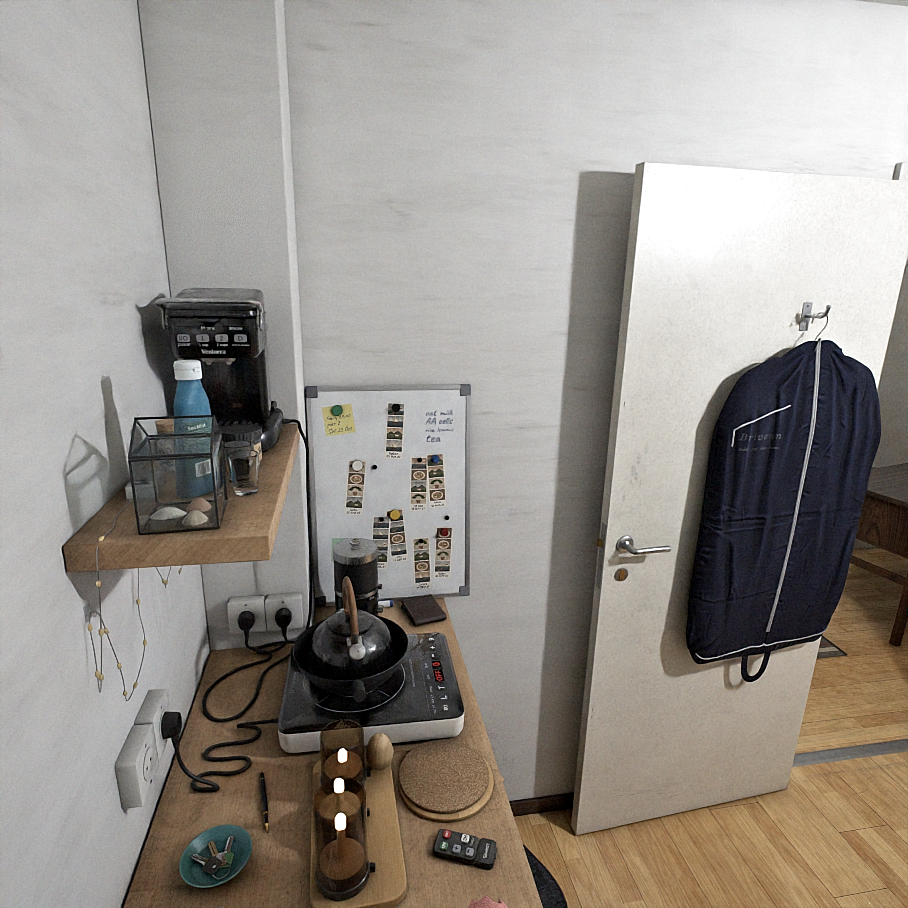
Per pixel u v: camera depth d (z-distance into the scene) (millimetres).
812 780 2239
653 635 1823
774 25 1483
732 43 1478
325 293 1478
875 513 3140
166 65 1098
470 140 1436
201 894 876
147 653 1008
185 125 1130
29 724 635
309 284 1465
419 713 1157
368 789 1040
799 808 2118
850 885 1850
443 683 1244
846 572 1831
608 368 1666
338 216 1433
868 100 1579
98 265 857
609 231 1557
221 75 1117
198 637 1347
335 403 1546
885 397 3873
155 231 1128
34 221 680
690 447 1661
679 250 1487
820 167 1608
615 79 1454
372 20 1331
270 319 1256
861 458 1710
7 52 635
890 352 3782
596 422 1706
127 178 987
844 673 2858
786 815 2089
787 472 1656
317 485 1576
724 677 1948
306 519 1459
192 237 1186
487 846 946
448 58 1378
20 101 658
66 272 756
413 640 1389
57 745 693
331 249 1451
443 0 1344
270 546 773
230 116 1139
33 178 681
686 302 1532
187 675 1247
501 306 1564
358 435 1571
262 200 1189
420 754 1117
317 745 1121
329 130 1378
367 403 1560
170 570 1153
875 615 3365
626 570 1724
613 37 1427
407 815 1011
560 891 1146
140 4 1066
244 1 1091
